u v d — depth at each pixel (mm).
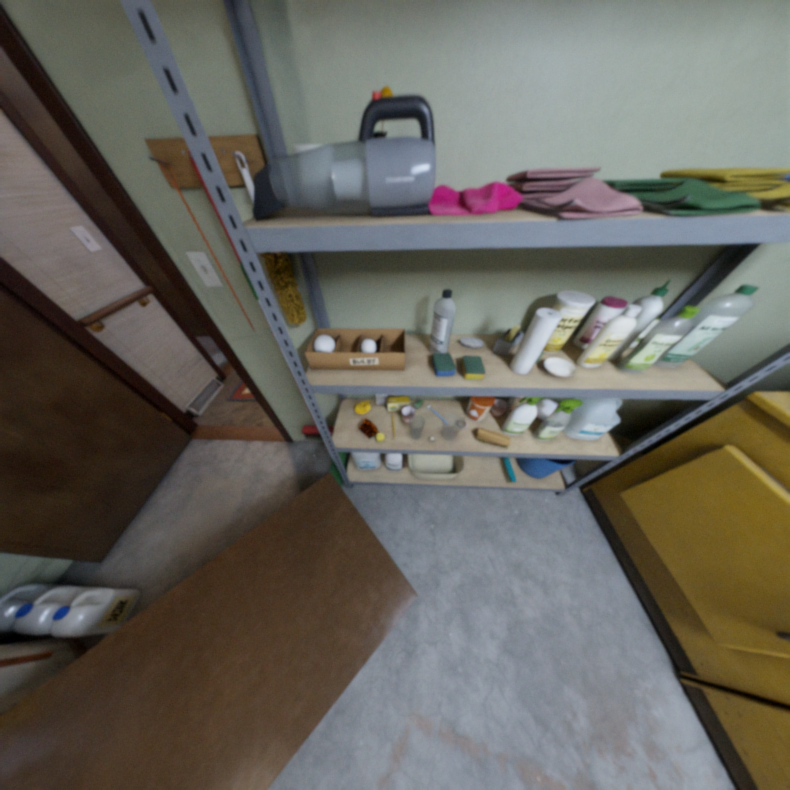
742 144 527
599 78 470
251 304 888
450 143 548
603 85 476
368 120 370
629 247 688
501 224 397
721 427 772
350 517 915
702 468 793
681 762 763
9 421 906
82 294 1223
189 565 1180
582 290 788
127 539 1271
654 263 716
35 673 816
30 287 985
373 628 695
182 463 1591
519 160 563
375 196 416
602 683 881
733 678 734
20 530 931
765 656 671
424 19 431
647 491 966
